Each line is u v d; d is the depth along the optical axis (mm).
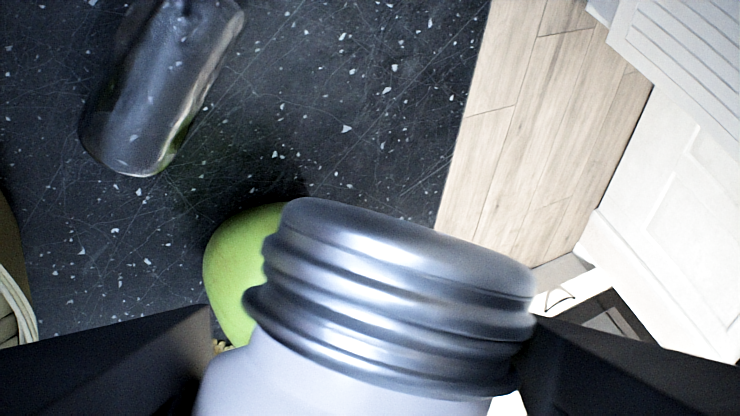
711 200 2184
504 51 1759
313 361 76
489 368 80
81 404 55
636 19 1547
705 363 65
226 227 304
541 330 89
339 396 75
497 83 1845
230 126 278
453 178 2079
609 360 70
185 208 299
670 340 2548
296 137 302
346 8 262
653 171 2419
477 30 308
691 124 2175
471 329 74
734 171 2054
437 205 401
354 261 75
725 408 51
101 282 304
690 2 1372
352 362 72
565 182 2475
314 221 79
